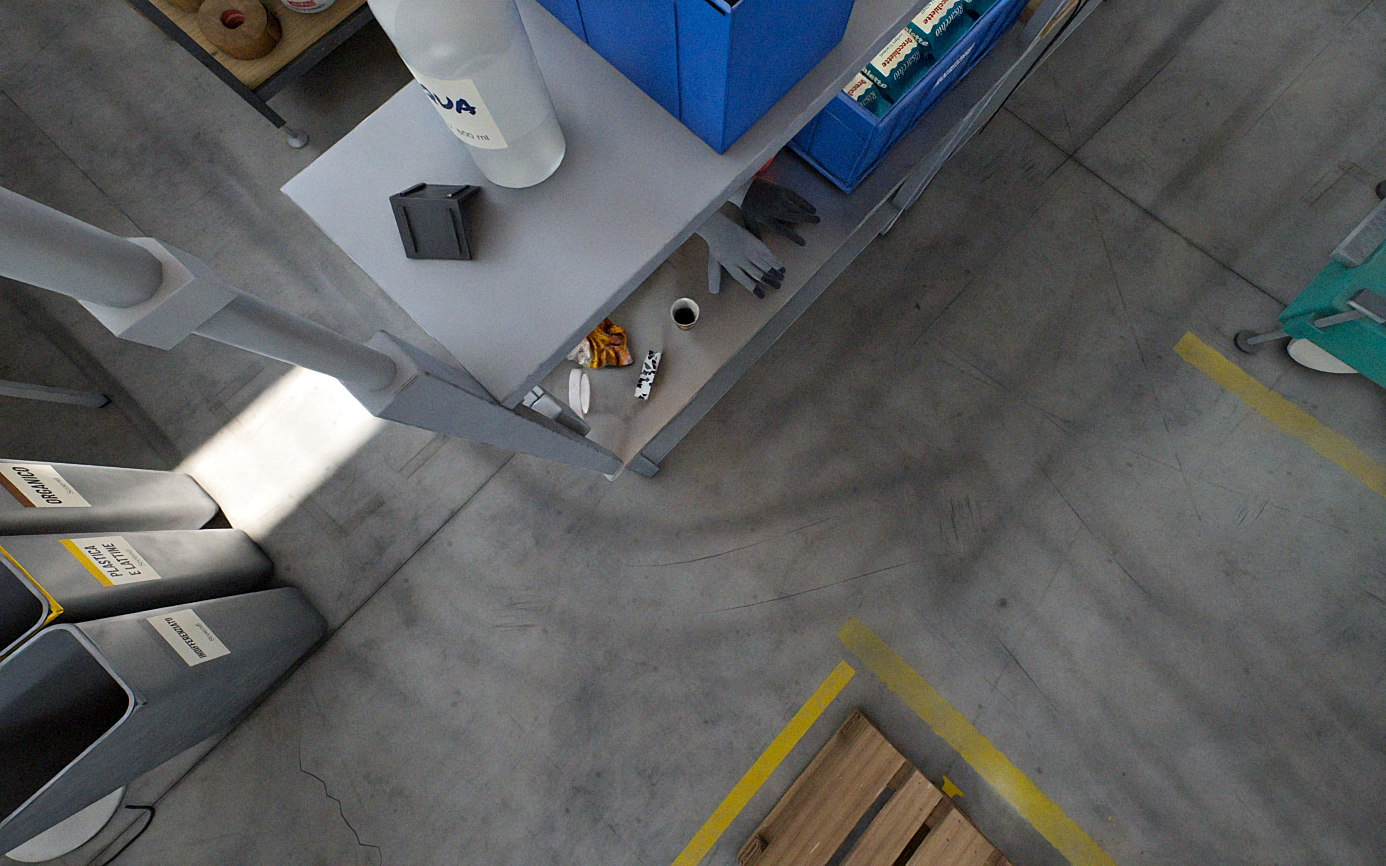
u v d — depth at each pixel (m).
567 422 0.663
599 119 0.420
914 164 1.144
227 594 1.697
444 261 0.399
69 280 0.139
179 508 1.714
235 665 1.425
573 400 0.954
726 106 0.365
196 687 1.327
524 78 0.326
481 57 0.293
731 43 0.314
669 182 0.410
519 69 0.318
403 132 0.418
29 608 1.495
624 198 0.408
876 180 1.137
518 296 0.394
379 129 0.418
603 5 0.373
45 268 0.134
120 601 1.351
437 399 0.303
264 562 1.790
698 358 1.066
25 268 0.132
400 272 0.397
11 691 1.266
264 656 1.522
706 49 0.329
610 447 1.035
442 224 0.382
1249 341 1.946
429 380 0.282
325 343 0.219
